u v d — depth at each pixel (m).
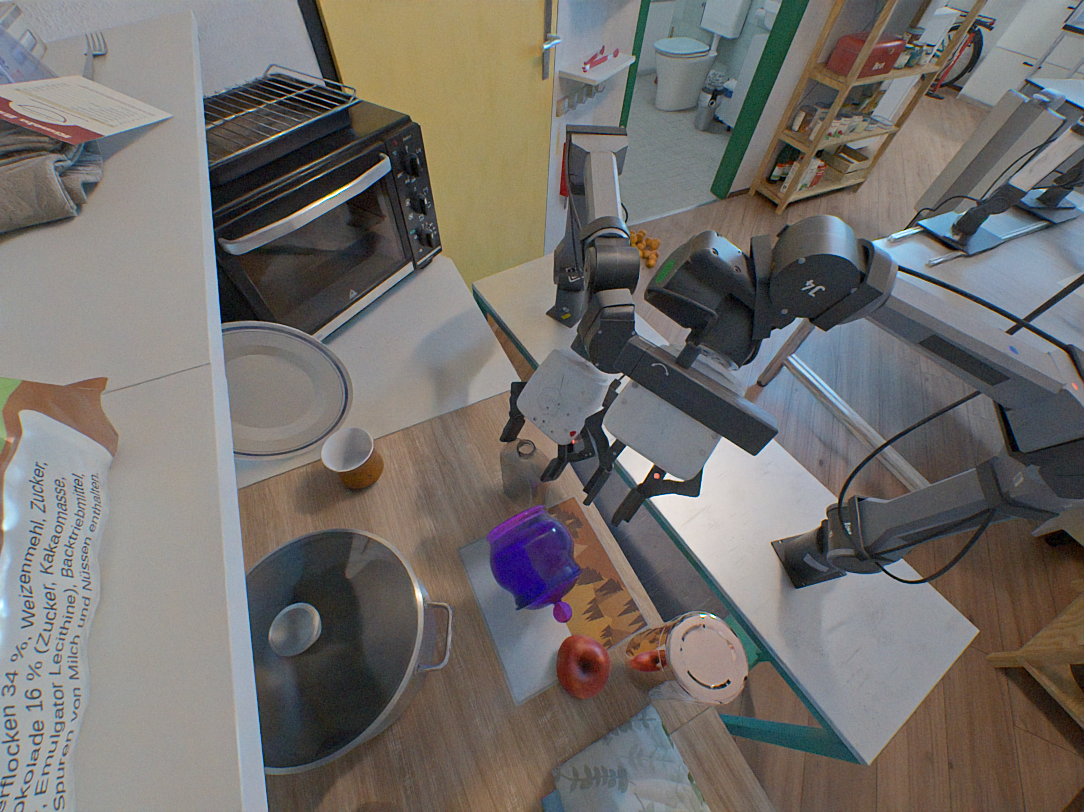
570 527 0.672
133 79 0.501
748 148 2.598
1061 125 1.698
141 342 0.258
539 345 0.930
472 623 0.589
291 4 0.792
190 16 0.656
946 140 3.538
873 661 0.595
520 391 0.601
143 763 0.145
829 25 2.139
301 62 0.854
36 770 0.125
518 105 1.459
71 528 0.165
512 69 1.349
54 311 0.272
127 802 0.139
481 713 0.530
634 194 2.850
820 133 2.359
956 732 1.190
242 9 0.735
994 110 1.928
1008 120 1.865
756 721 0.784
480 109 1.314
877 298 0.289
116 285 0.288
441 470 0.724
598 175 0.539
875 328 2.156
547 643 0.577
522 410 0.562
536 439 0.765
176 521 0.194
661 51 3.335
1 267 0.296
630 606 0.607
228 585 0.180
